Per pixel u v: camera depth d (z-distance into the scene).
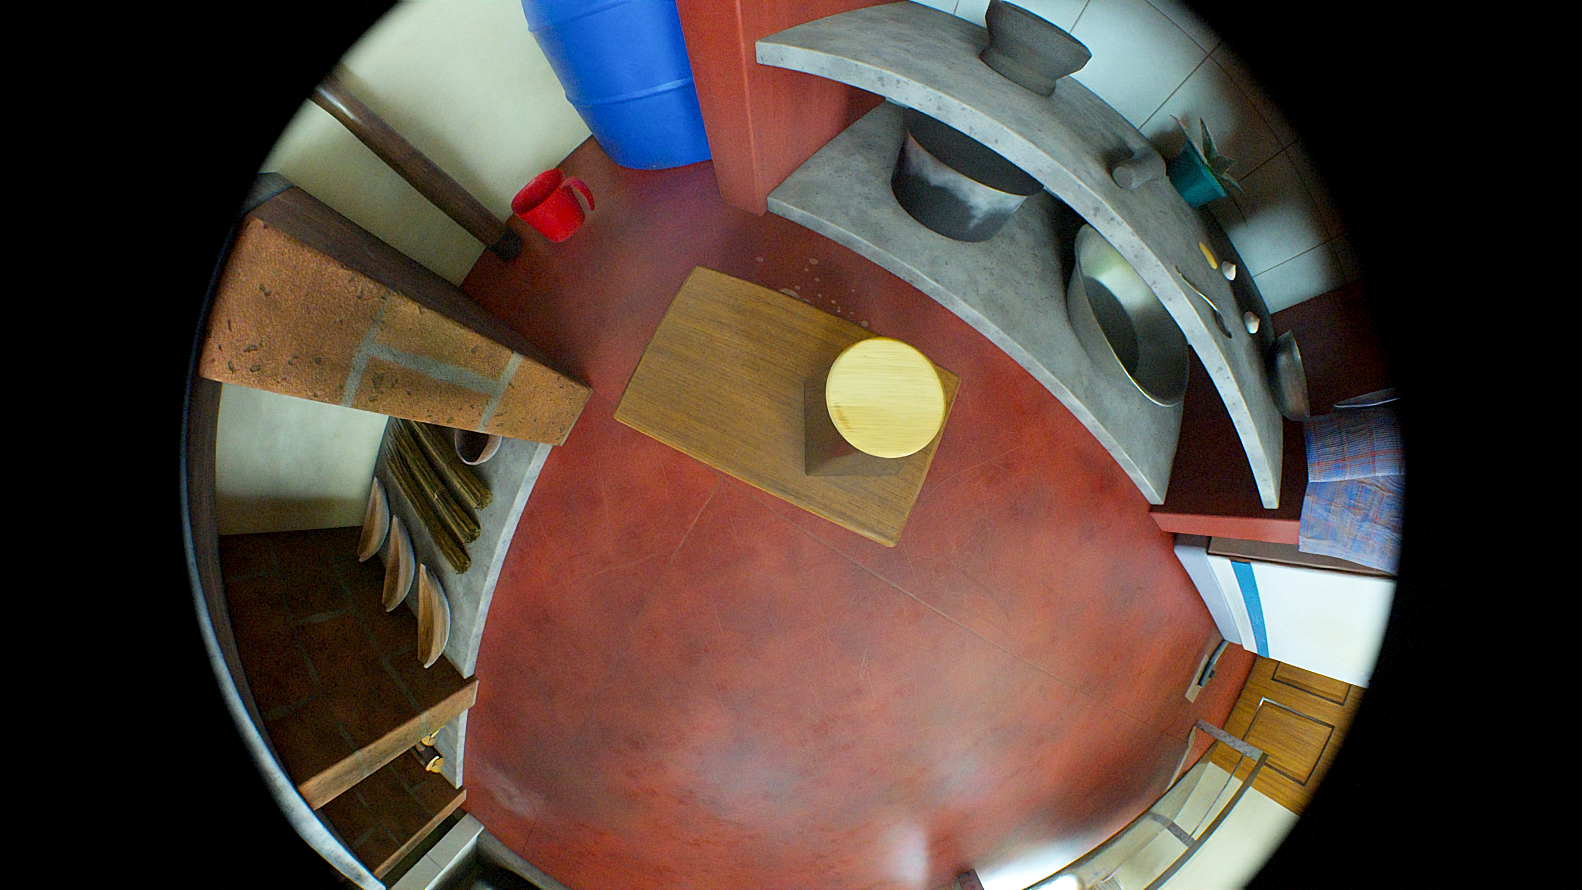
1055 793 0.475
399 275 0.166
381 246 0.194
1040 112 0.181
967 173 0.323
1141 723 0.482
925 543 0.497
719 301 0.376
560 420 0.457
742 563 0.495
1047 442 0.504
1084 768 0.478
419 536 0.455
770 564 0.495
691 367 0.373
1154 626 0.493
